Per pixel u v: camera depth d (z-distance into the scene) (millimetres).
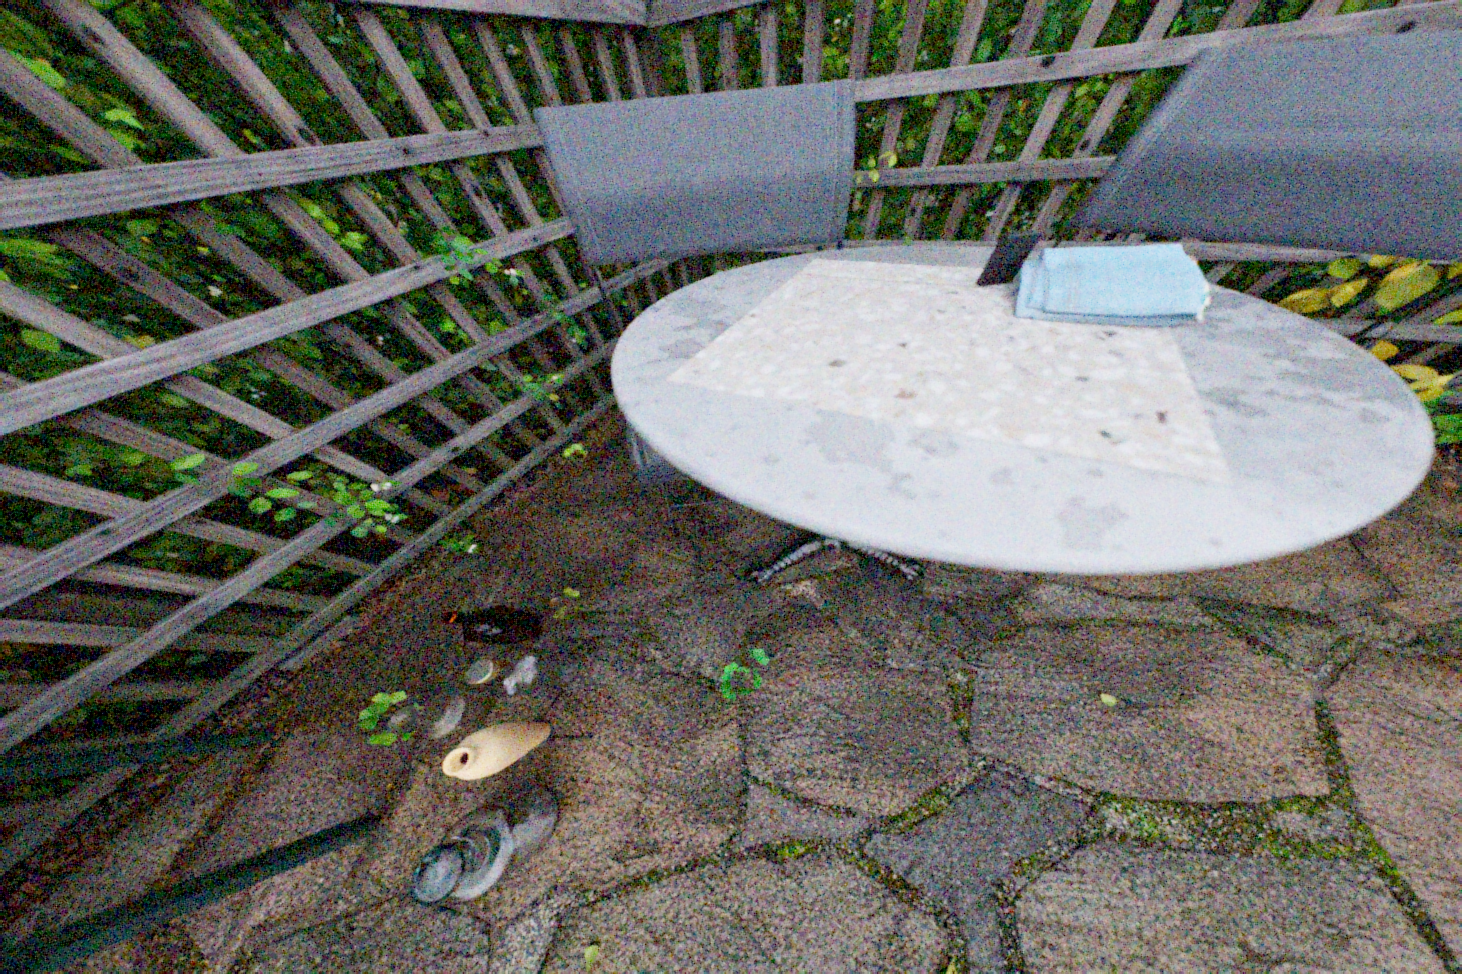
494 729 500
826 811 609
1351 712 655
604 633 840
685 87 1303
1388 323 903
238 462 623
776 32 873
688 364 320
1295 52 450
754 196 590
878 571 899
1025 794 609
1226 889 527
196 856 620
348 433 987
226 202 538
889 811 604
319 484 1001
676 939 526
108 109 450
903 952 506
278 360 630
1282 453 210
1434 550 848
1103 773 620
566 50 812
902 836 585
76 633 563
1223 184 518
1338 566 838
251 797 670
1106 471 209
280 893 584
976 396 263
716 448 243
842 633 805
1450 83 405
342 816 644
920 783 626
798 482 217
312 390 680
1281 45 455
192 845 628
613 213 591
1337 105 444
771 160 561
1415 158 432
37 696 552
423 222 1407
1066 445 224
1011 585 854
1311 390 246
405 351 1444
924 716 691
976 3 739
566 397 1197
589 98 893
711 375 305
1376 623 751
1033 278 352
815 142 553
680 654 796
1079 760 634
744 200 594
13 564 498
